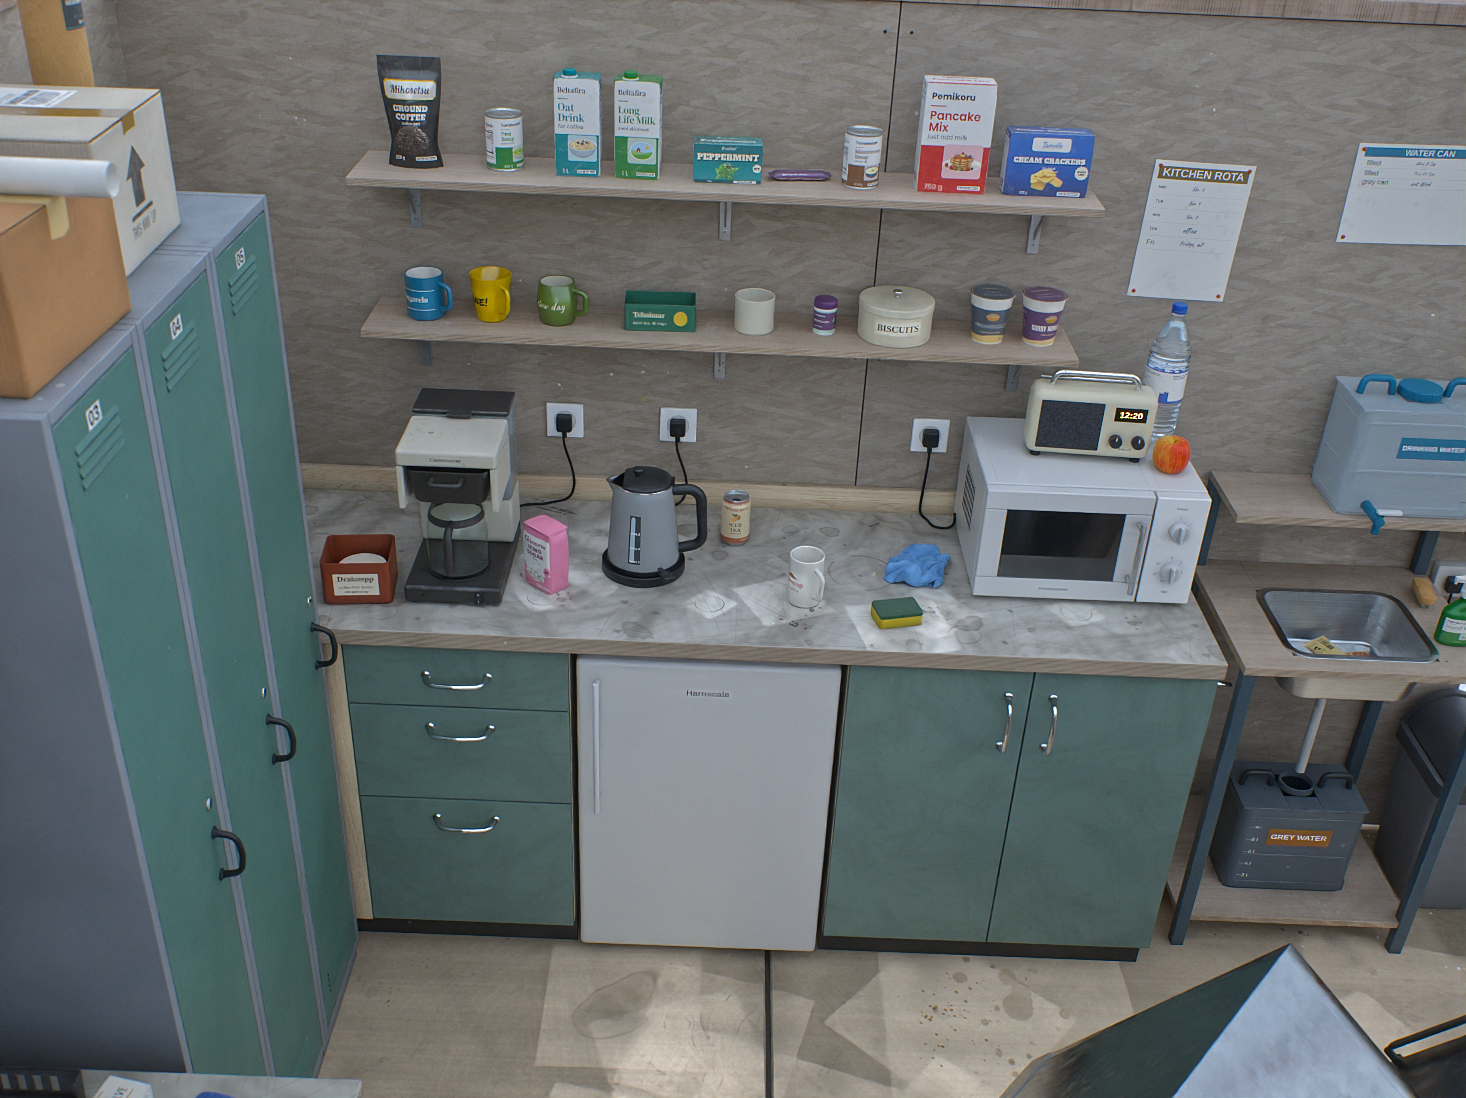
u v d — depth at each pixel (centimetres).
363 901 329.2
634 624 294.0
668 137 297.5
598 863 323.0
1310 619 336.7
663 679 297.1
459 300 315.4
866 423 329.8
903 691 296.9
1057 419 301.2
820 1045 318.0
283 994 274.3
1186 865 358.6
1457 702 356.1
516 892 327.1
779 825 316.5
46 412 169.0
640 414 329.6
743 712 301.0
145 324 196.1
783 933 333.1
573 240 309.0
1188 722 299.8
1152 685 295.1
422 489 286.7
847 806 312.7
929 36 286.6
